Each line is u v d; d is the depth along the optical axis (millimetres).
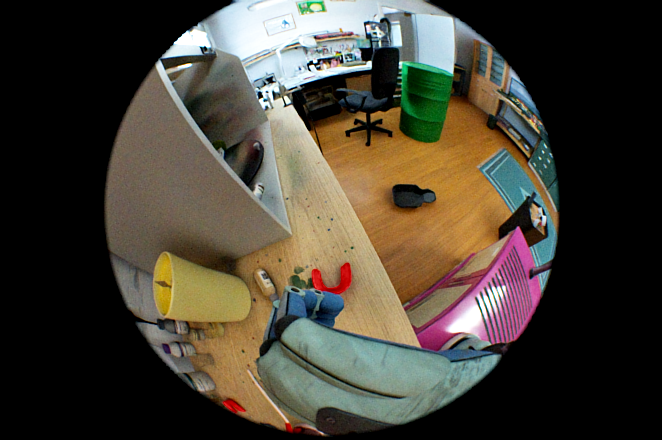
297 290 72
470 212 1027
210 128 476
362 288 224
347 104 1274
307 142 440
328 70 1558
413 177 1324
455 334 264
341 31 1268
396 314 191
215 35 634
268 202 333
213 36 629
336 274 244
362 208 1266
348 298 220
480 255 573
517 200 881
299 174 375
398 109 2014
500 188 1026
